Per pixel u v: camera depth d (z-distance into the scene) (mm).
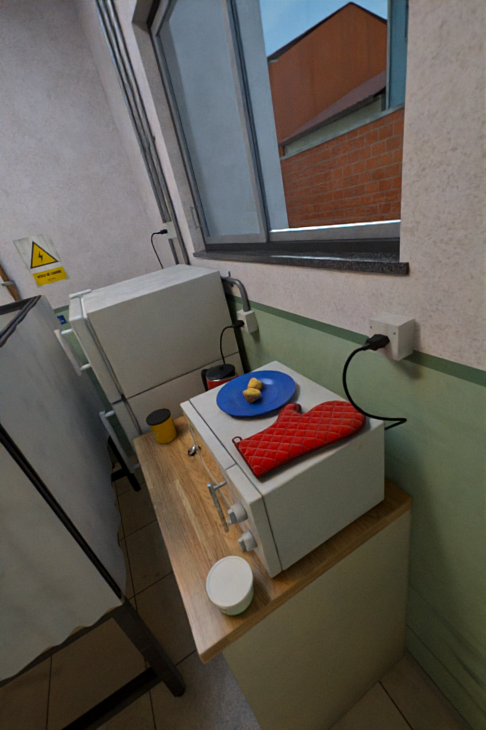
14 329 1036
